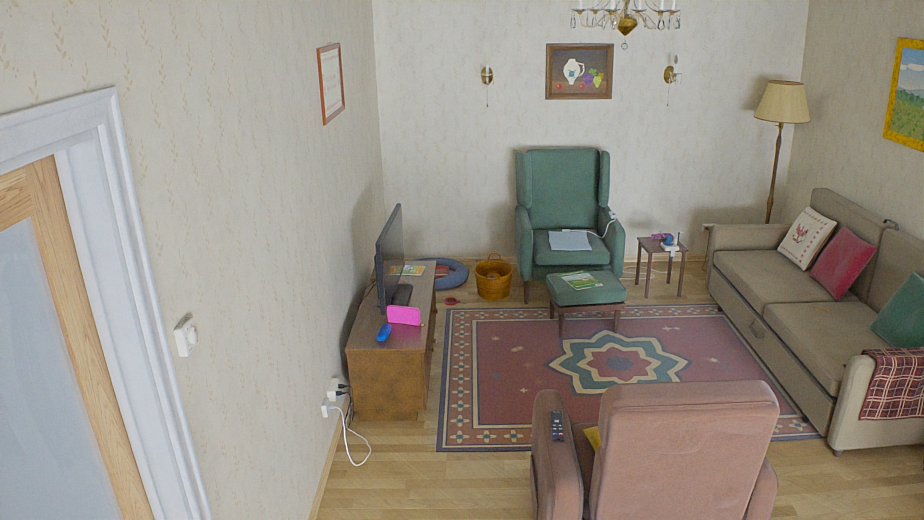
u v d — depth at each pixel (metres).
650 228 5.558
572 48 4.964
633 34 4.939
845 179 4.441
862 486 2.894
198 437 1.686
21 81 0.990
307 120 2.923
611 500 2.077
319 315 3.110
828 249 4.040
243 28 2.071
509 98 5.146
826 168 4.703
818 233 4.238
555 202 5.192
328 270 3.325
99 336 1.375
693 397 1.907
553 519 2.217
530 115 5.196
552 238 4.951
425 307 3.774
